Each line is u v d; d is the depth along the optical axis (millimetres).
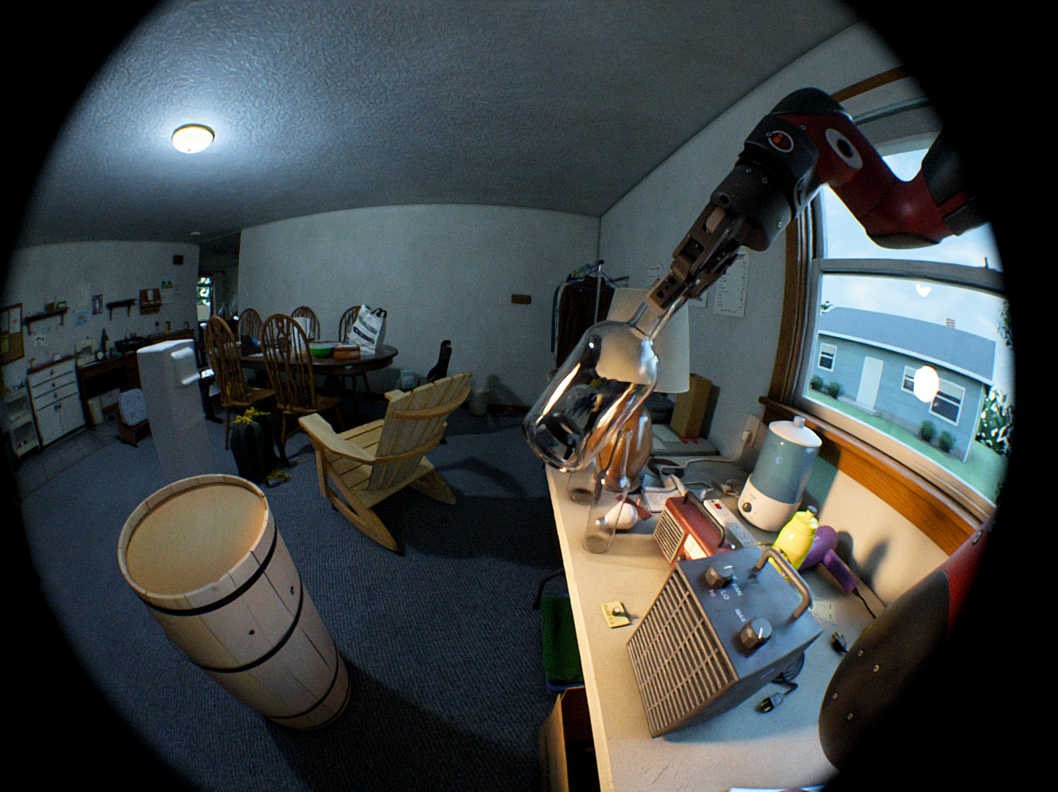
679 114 946
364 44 616
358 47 626
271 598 384
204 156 993
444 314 3257
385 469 1348
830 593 281
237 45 324
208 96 510
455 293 3198
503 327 3281
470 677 747
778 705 132
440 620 986
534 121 1306
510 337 3307
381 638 848
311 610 533
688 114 920
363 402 3363
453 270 3135
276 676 327
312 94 861
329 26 455
